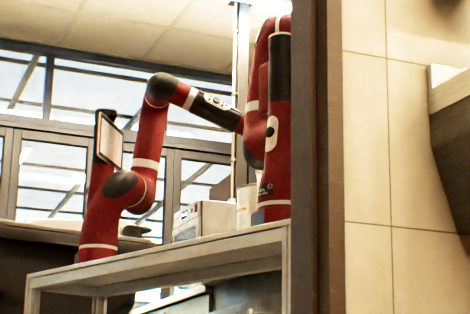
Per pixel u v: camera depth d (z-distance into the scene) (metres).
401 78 1.671
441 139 1.628
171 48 6.489
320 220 1.566
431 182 1.641
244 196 4.378
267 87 2.873
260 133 2.863
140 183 3.431
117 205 3.360
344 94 1.617
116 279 3.393
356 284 1.536
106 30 6.211
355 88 1.629
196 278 3.129
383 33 1.680
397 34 1.692
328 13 1.638
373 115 1.629
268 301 3.389
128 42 6.399
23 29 6.217
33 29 6.214
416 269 1.587
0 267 3.873
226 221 4.838
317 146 1.609
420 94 1.679
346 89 1.621
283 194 2.641
